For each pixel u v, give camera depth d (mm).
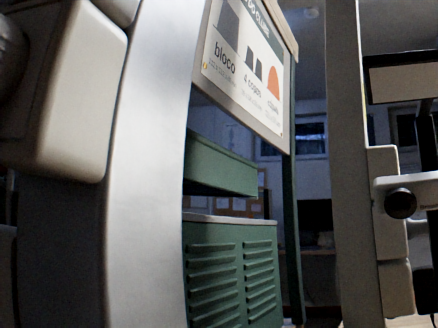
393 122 3787
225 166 554
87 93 121
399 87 380
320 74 3279
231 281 425
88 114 119
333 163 522
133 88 160
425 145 457
